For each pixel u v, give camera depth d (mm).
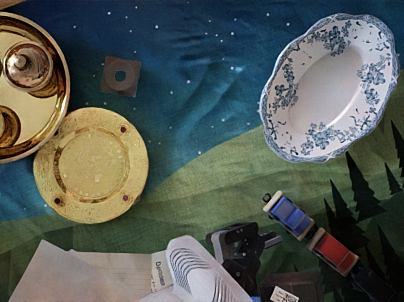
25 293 617
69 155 625
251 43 632
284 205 583
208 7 634
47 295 617
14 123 617
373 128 604
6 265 620
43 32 601
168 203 624
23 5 633
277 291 357
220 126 628
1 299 619
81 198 621
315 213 624
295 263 622
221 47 632
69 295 616
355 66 624
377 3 635
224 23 633
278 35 633
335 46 619
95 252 620
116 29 632
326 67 624
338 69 624
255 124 628
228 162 626
